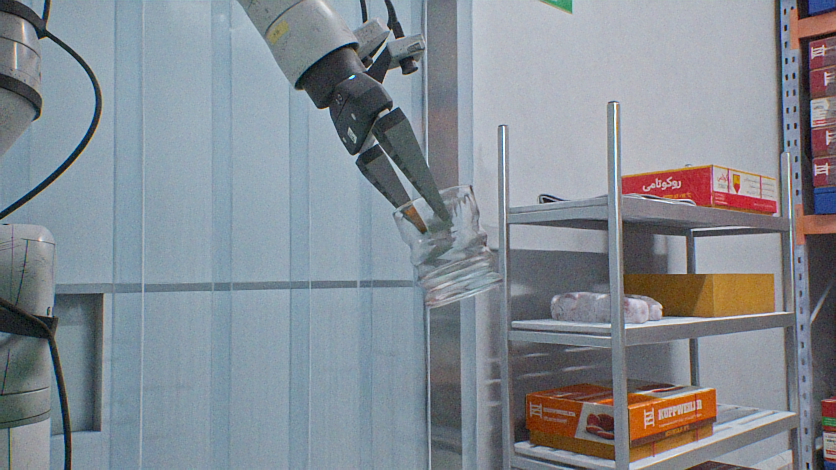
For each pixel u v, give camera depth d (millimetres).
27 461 689
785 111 4479
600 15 3185
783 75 4494
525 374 2728
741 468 3193
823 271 5002
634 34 3382
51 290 712
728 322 2700
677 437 2486
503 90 2705
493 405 2593
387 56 686
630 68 3347
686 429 2509
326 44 651
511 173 2720
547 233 2862
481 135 2608
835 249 5189
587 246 3053
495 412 2598
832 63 4234
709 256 3829
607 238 3162
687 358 3614
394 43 685
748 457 4046
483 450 2545
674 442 2470
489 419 2574
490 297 2607
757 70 4356
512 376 2505
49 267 705
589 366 3024
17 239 695
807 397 4350
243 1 669
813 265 4875
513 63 2752
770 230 3226
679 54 3682
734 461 3923
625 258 3257
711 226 3372
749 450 4059
